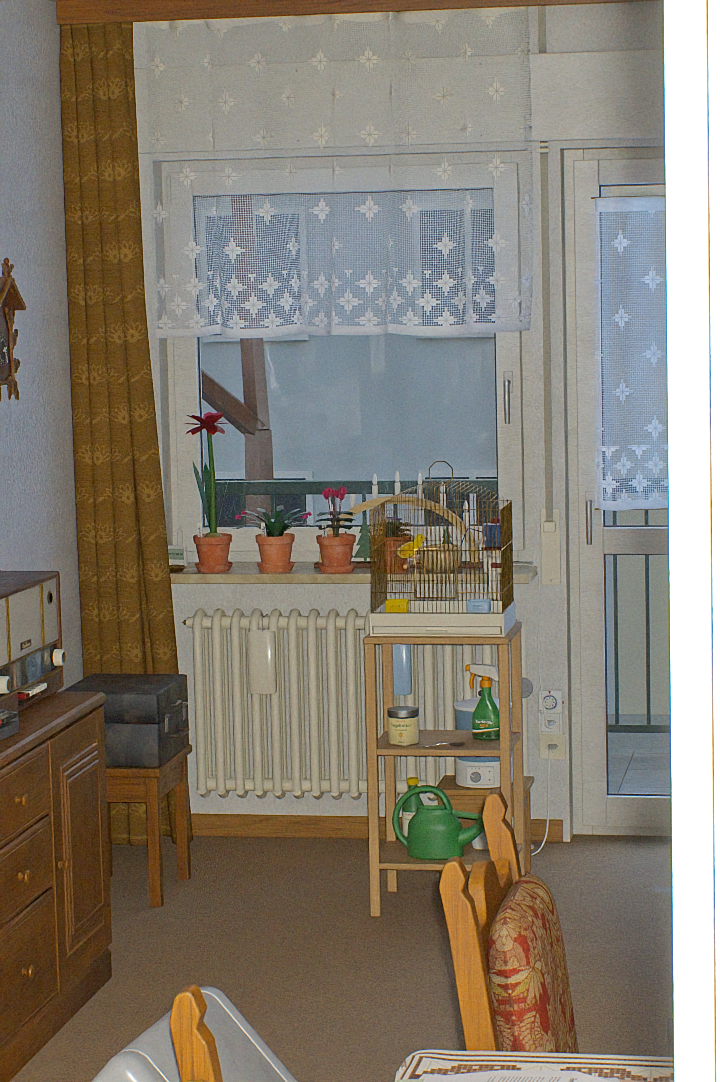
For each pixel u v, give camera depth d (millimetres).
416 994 6433
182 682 7552
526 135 7683
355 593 8077
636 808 8036
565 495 7937
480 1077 3309
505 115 7775
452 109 7801
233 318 7928
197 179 8057
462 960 3564
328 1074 5824
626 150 7871
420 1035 6097
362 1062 5904
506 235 7905
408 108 7825
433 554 7810
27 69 7445
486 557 7785
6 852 5782
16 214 7341
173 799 7878
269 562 7946
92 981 6478
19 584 6267
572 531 8033
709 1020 859
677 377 836
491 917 3751
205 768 8083
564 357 7918
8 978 5792
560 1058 3465
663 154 7852
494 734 7222
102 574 7859
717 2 820
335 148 7929
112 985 6575
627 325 7844
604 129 7727
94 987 6495
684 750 849
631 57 7689
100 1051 6031
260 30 7778
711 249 830
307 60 7807
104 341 7776
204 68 7863
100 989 6542
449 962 6714
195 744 8226
